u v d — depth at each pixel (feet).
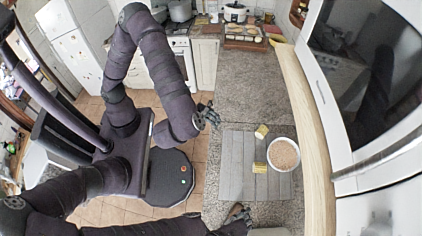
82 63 4.665
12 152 2.044
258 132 2.302
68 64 4.618
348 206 0.409
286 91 2.956
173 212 4.218
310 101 0.866
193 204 4.378
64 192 0.615
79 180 0.918
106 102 1.749
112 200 4.258
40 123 1.009
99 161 1.470
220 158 2.261
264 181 2.047
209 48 4.653
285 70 1.046
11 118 2.411
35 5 2.193
